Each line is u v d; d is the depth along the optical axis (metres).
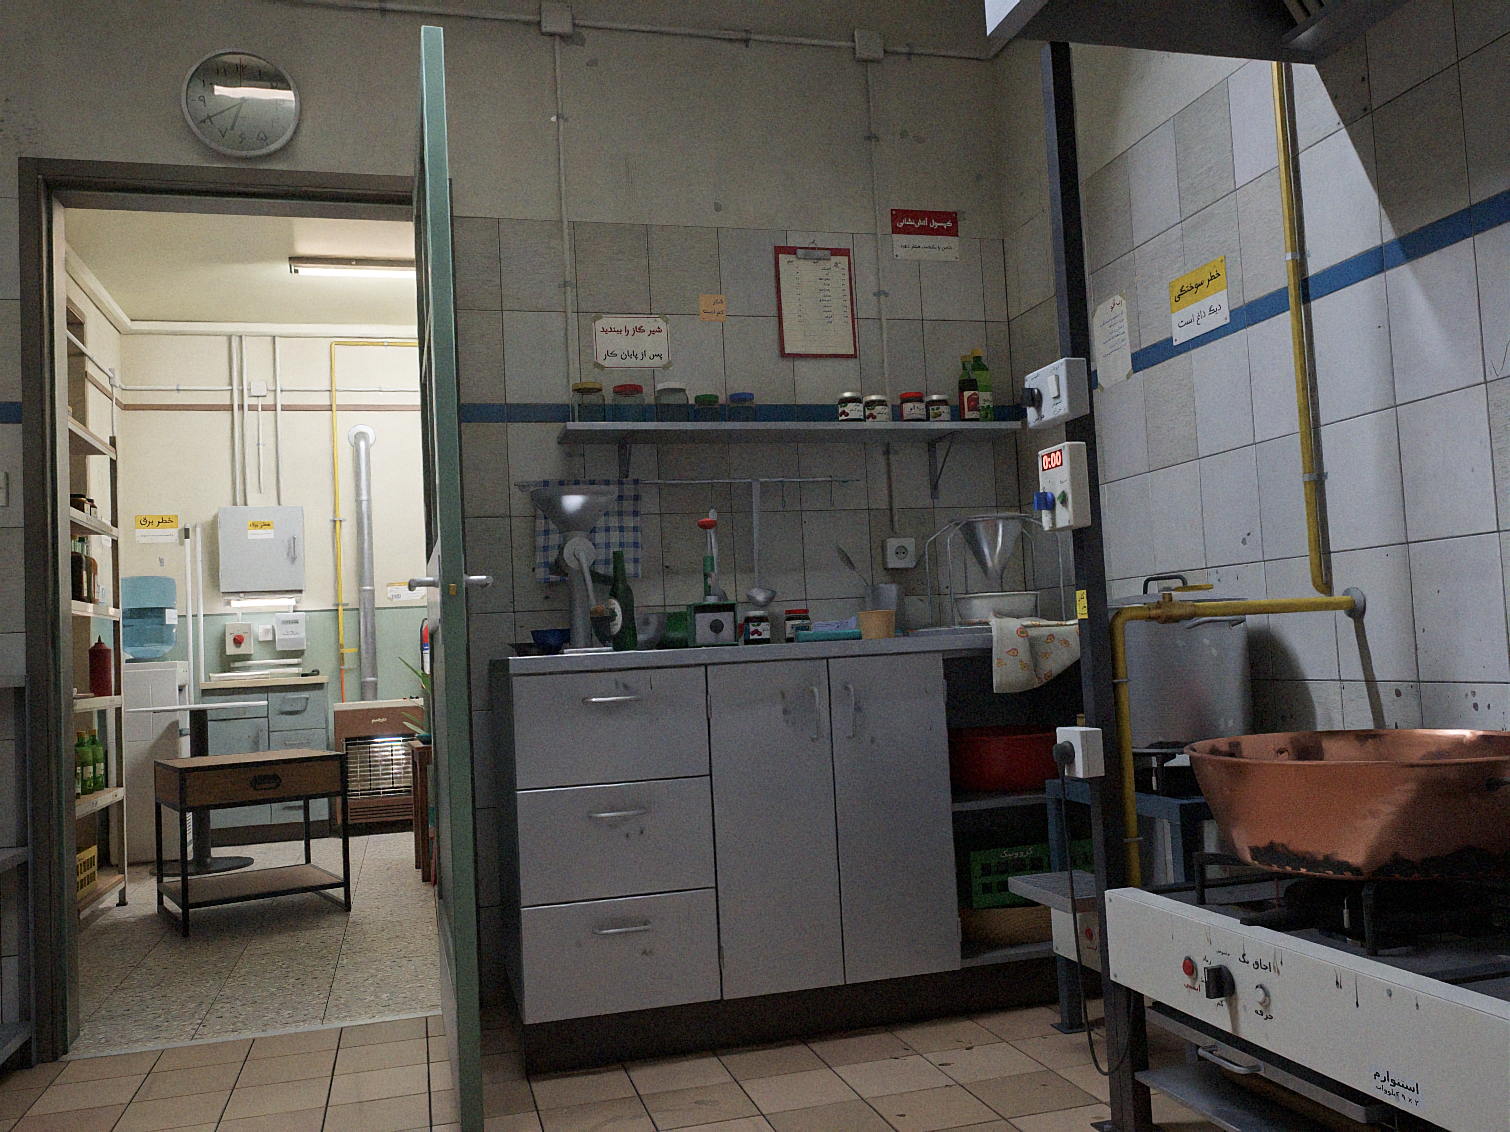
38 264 3.049
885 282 3.650
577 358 3.392
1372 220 2.337
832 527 3.553
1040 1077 2.492
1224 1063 1.820
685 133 3.519
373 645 6.943
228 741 6.504
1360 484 2.389
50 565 3.024
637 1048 2.729
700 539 3.447
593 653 2.677
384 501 7.087
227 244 5.657
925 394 3.658
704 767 2.742
